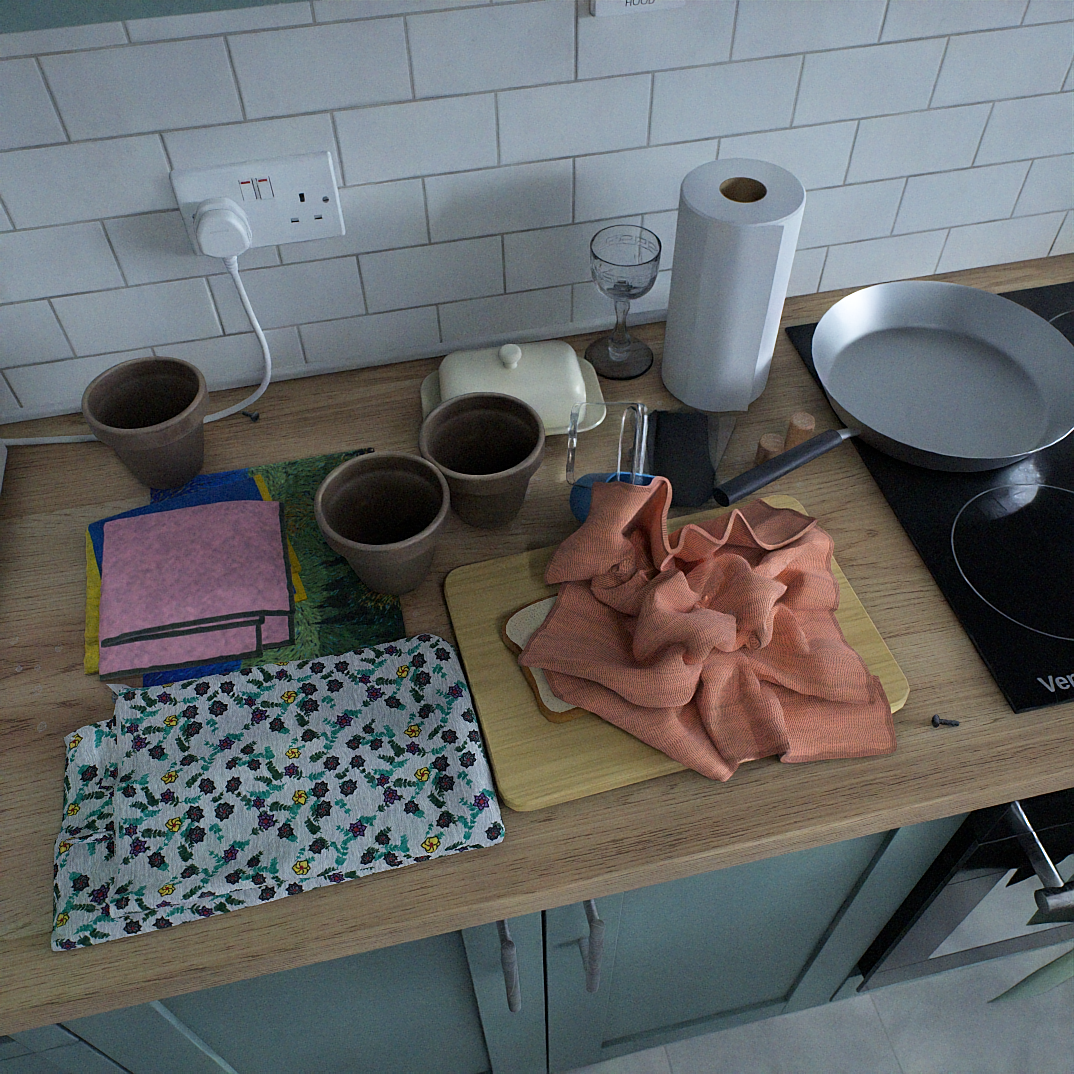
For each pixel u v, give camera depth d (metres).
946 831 0.931
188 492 0.991
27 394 1.047
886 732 0.801
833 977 1.278
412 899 0.732
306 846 0.744
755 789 0.783
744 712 0.787
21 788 0.792
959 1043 1.493
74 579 0.925
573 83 0.922
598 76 0.923
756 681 0.784
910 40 0.965
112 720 0.821
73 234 0.926
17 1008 0.688
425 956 0.897
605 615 0.848
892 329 1.123
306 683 0.837
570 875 0.742
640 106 0.954
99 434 0.914
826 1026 1.511
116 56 0.819
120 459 1.023
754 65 0.949
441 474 0.866
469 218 1.005
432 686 0.825
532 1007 1.072
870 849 0.947
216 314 1.024
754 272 0.921
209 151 0.895
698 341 0.994
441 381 1.021
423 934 0.745
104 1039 0.851
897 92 1.004
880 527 0.952
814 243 1.127
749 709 0.781
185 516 0.936
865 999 1.534
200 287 0.997
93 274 0.961
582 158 0.982
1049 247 1.211
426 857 0.749
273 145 0.904
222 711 0.821
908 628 0.878
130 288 0.980
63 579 0.925
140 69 0.831
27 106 0.833
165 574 0.892
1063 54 1.014
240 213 0.924
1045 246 1.209
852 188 1.081
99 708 0.838
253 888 0.732
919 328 1.123
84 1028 0.821
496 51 0.885
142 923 0.718
